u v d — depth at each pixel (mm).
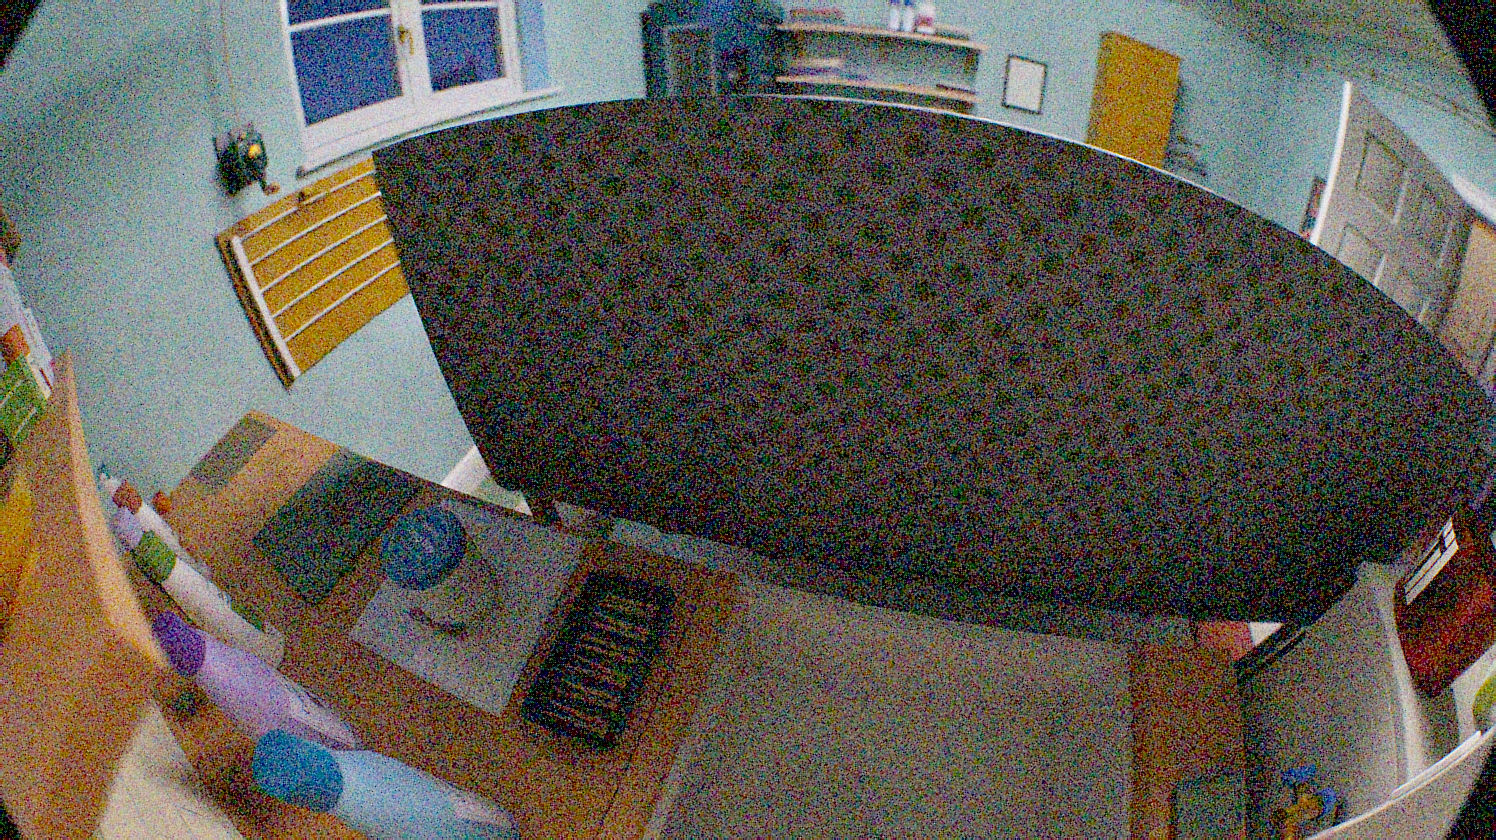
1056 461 514
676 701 481
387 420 1417
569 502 949
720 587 589
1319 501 380
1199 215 287
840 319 492
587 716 452
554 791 397
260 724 266
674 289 528
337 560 591
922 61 2319
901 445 581
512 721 452
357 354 1246
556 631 541
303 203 888
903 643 602
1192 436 432
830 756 634
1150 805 317
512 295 597
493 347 681
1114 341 401
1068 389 451
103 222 363
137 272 499
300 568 572
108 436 490
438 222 549
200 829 171
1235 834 236
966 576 693
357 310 1192
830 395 563
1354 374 267
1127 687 468
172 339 641
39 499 72
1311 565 457
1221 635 1199
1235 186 1911
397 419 1460
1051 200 345
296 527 633
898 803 567
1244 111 1542
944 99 2443
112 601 57
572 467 819
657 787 411
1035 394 468
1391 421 254
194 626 459
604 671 492
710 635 541
